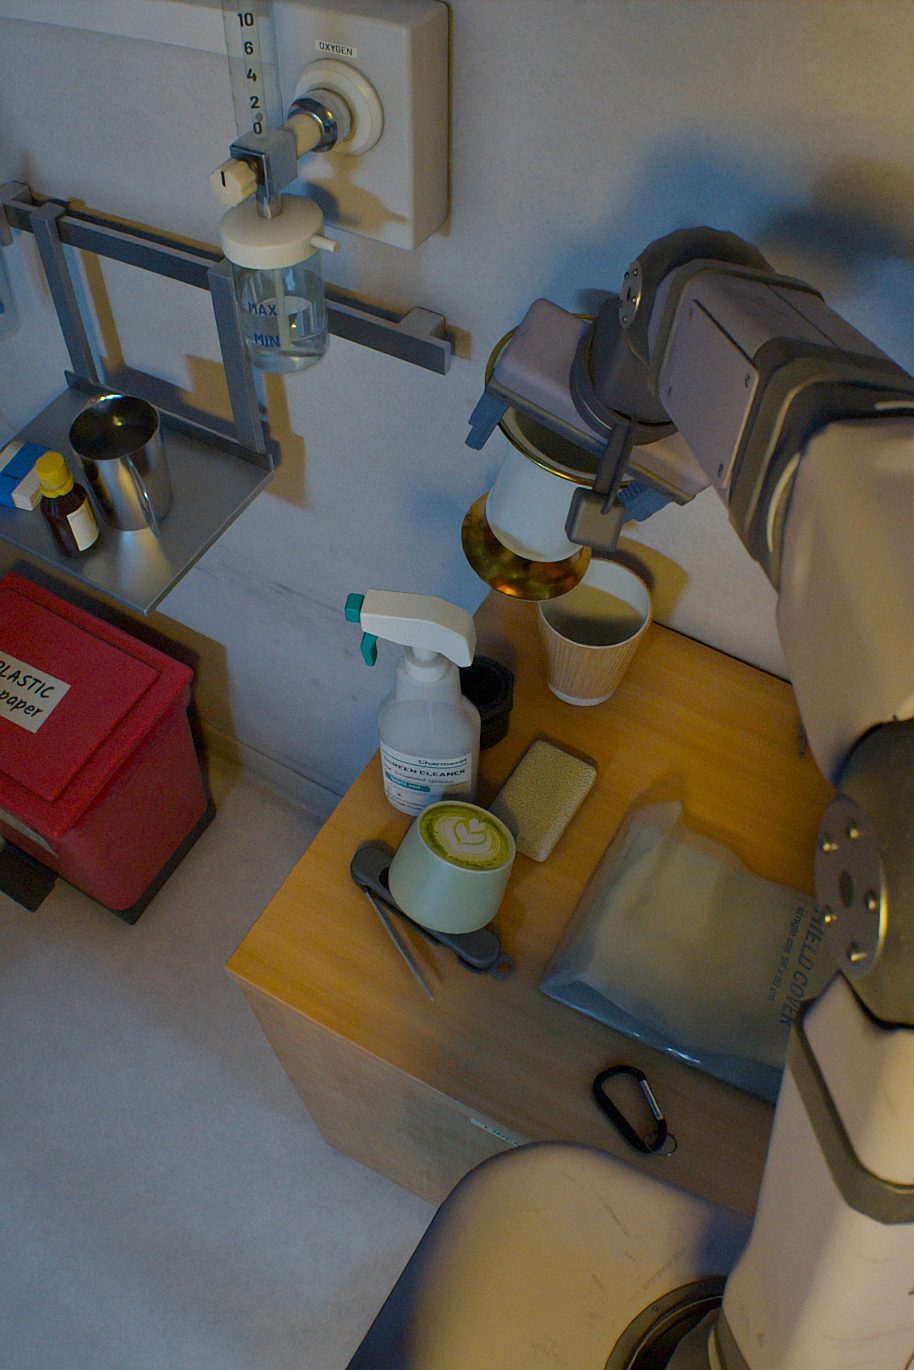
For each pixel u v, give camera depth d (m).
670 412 0.403
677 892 0.923
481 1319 0.492
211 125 0.892
